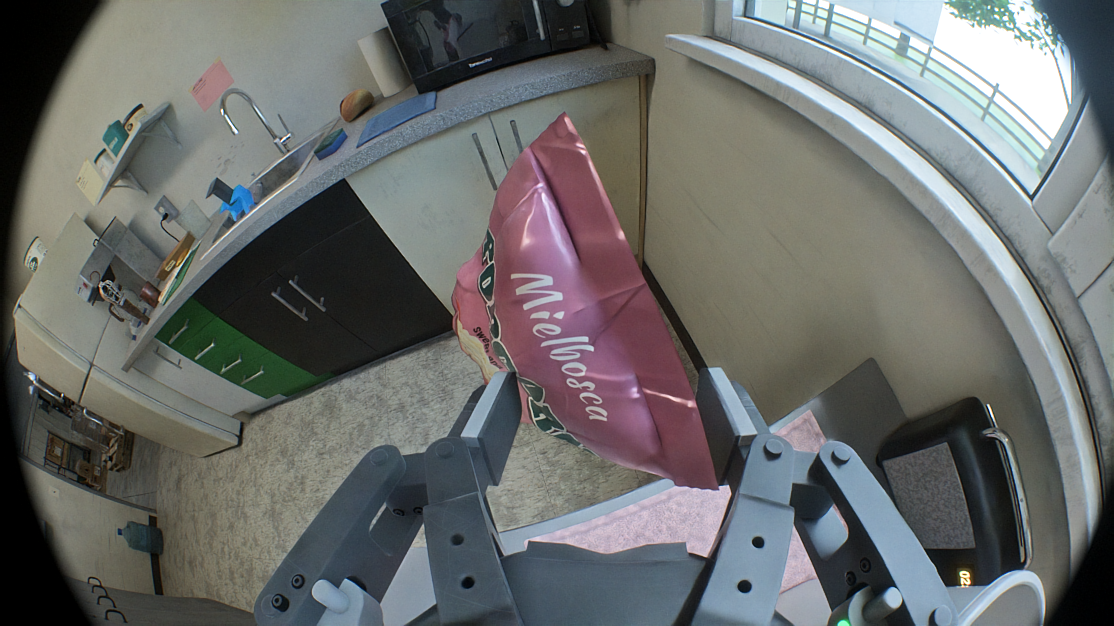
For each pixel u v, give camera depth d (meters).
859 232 0.312
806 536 0.057
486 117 0.637
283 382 1.121
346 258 0.798
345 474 1.083
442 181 0.735
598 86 0.647
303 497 1.035
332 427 1.207
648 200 1.004
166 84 0.316
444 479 0.066
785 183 0.419
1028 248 0.084
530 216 0.086
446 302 1.114
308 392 1.328
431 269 0.964
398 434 1.155
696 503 0.297
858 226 0.311
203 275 0.541
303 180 0.564
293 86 0.682
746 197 0.533
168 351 0.653
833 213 0.347
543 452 1.053
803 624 0.140
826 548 0.050
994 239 0.115
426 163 0.677
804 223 0.414
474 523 0.050
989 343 0.145
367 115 0.723
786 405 0.615
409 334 1.187
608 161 0.846
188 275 0.553
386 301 1.000
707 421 0.097
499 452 0.093
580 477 0.991
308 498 1.032
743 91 0.403
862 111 0.228
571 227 0.088
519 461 1.047
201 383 0.873
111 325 0.464
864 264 0.321
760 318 0.634
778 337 0.586
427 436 1.137
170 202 0.643
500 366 0.145
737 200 0.565
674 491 0.308
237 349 0.851
